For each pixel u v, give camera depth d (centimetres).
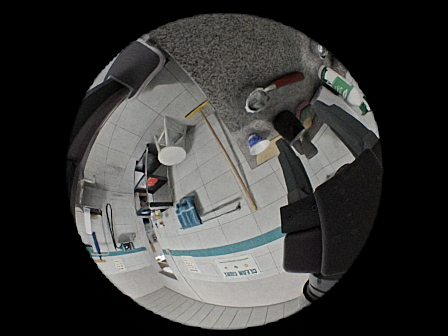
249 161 54.8
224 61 9.0
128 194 161.0
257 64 10.2
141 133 81.4
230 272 57.6
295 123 22.1
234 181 78.1
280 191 62.3
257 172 72.3
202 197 86.5
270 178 67.4
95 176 61.8
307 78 12.4
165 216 102.9
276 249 51.3
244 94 15.2
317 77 10.9
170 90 60.4
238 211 71.2
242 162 78.9
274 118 27.9
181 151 85.6
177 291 67.4
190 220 75.7
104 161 65.0
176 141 122.8
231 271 57.7
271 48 6.1
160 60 22.1
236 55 8.1
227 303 40.1
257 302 30.8
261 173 70.9
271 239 55.6
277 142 9.8
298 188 5.8
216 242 71.2
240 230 66.8
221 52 7.2
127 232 109.0
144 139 90.6
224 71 10.9
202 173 92.2
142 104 55.6
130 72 16.1
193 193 91.5
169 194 106.3
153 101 60.5
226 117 21.6
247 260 56.8
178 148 80.3
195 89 71.4
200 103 89.1
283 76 12.9
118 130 56.6
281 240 52.2
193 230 82.7
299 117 27.7
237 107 19.8
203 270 67.0
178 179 104.4
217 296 49.2
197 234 80.0
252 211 67.1
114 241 62.2
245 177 75.2
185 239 84.0
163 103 68.6
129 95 29.6
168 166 118.3
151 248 141.5
